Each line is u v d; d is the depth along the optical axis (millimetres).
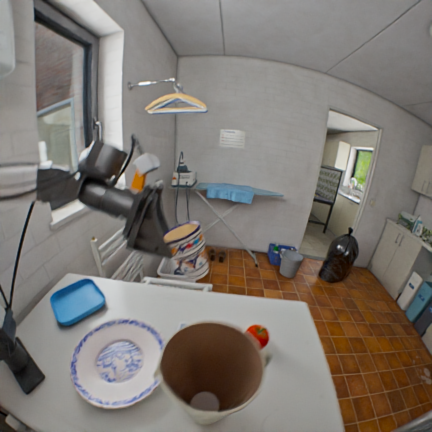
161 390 368
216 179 2254
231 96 1643
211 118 1828
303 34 729
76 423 278
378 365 1190
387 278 2055
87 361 381
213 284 2069
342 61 895
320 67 1148
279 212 2372
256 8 569
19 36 179
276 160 2004
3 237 413
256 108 1686
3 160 341
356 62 818
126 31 567
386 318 1647
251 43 1036
